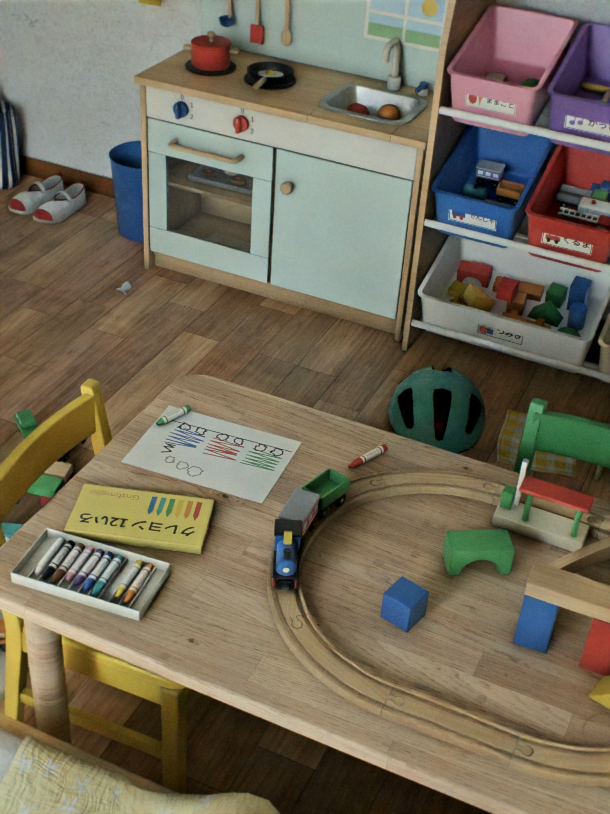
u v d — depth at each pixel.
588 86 2.557
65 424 1.709
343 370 2.761
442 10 2.710
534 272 2.914
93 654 1.611
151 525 1.502
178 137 2.847
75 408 1.718
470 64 2.540
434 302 2.736
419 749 1.253
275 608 1.397
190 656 1.342
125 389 2.642
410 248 2.727
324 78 2.856
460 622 1.413
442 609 1.430
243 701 1.299
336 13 2.826
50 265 3.095
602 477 2.480
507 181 2.718
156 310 2.937
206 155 2.787
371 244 2.770
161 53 3.135
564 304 2.871
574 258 2.537
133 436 1.681
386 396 2.682
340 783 1.800
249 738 1.860
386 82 2.859
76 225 3.295
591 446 1.780
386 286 2.813
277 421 1.733
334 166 2.703
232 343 2.830
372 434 1.720
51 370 2.687
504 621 1.419
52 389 2.624
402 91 2.813
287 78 2.780
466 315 2.722
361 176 2.686
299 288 2.928
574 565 1.455
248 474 1.623
